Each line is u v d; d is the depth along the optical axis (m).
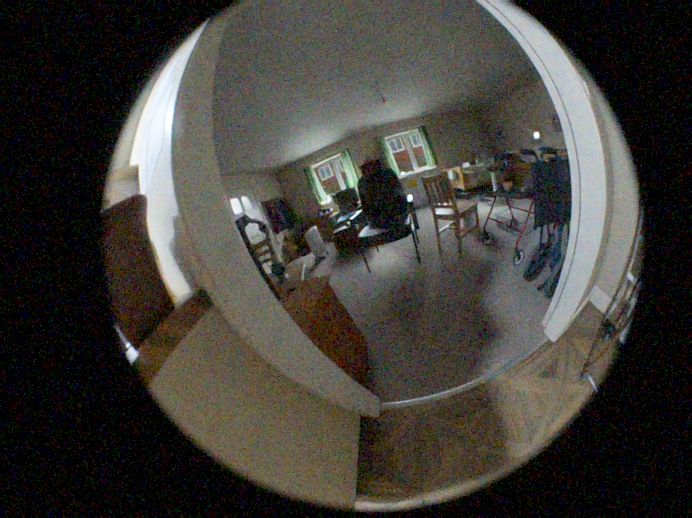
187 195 0.131
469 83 1.571
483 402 0.308
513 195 0.907
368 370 0.728
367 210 2.048
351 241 2.653
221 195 0.214
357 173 3.839
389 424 0.376
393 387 0.581
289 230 3.924
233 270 0.214
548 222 0.461
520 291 0.742
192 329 0.104
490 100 2.217
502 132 2.671
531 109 1.347
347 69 1.085
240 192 2.426
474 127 3.270
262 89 0.844
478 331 0.689
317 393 0.276
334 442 0.185
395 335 0.928
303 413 0.203
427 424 0.325
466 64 1.020
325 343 0.521
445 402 0.404
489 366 0.463
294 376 0.239
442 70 1.264
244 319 0.198
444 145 3.555
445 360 0.627
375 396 0.513
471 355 0.578
